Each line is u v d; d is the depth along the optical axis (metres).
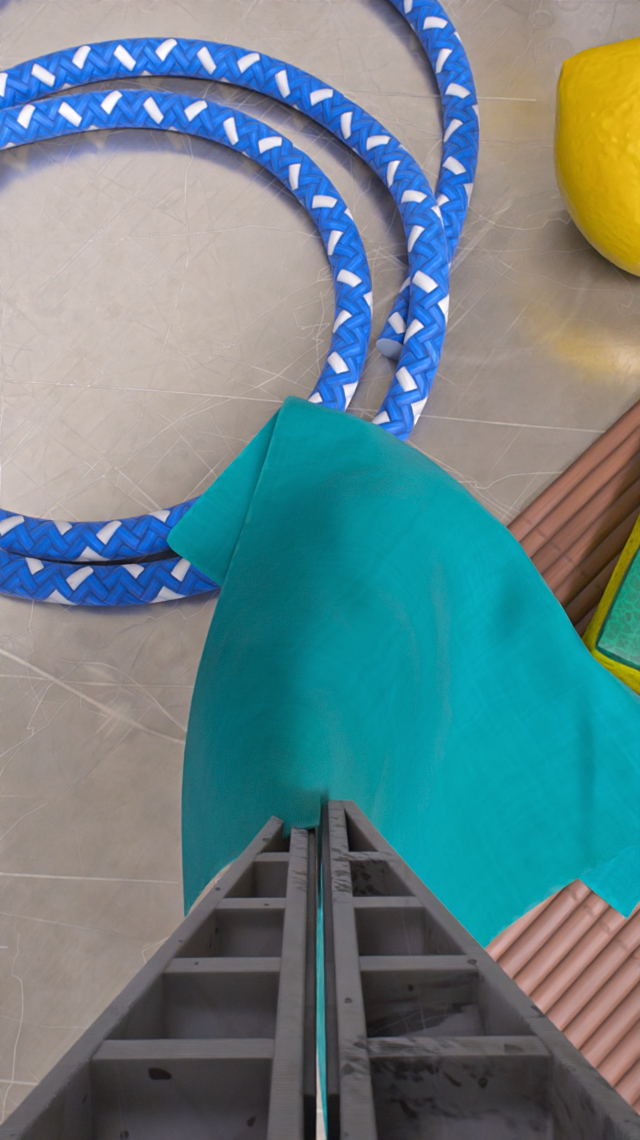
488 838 0.220
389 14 0.306
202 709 0.192
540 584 0.227
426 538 0.216
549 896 0.220
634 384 0.262
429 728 0.196
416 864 0.200
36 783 0.238
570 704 0.219
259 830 0.137
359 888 0.118
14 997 0.223
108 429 0.267
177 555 0.254
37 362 0.275
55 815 0.236
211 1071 0.075
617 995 0.214
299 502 0.229
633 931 0.217
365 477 0.226
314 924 0.100
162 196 0.290
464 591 0.227
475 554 0.229
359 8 0.308
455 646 0.223
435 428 0.261
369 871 0.118
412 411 0.249
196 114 0.286
